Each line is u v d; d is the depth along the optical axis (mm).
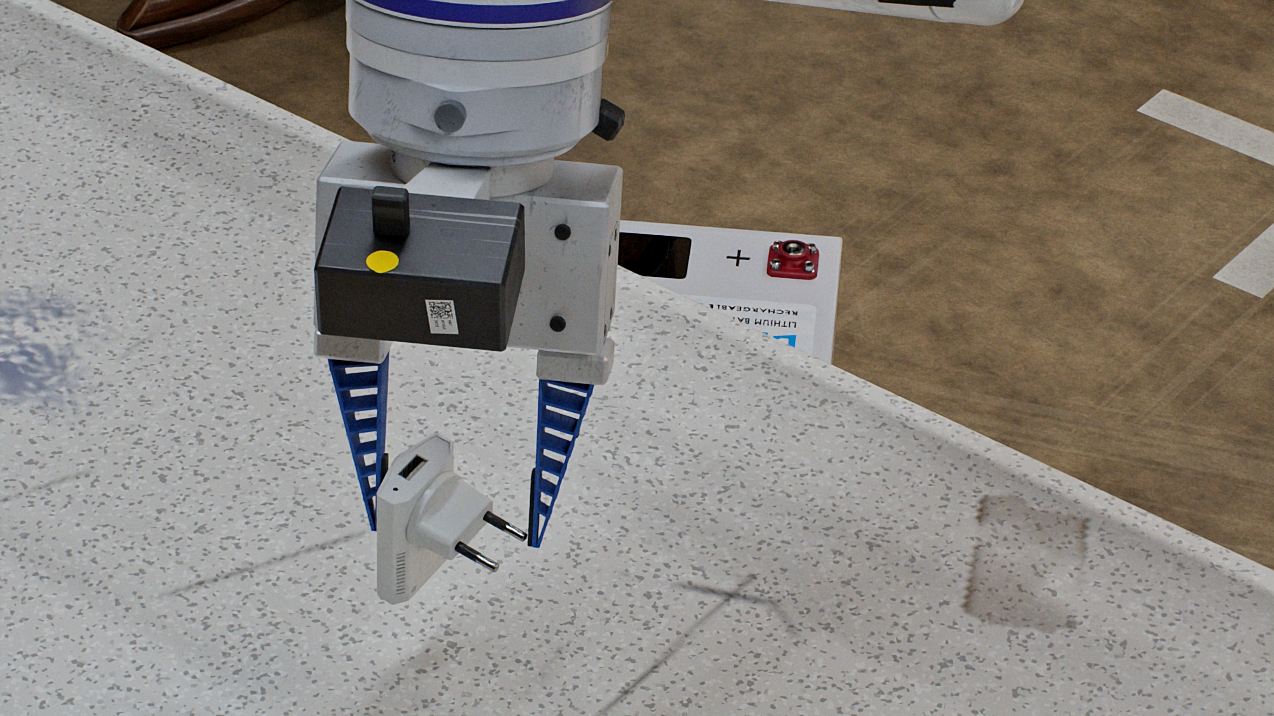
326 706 1373
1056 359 2909
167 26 3247
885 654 1406
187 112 1724
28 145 1697
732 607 1427
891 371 2889
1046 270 3014
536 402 1537
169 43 3257
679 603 1429
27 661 1390
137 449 1503
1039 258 3029
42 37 1779
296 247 1631
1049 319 2955
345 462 1499
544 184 1269
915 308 2964
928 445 1519
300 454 1503
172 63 1761
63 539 1453
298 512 1471
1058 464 2792
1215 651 1412
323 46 3289
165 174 1679
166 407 1528
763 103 3225
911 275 3003
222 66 3255
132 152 1694
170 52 3273
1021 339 2931
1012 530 1472
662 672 1394
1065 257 3031
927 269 3011
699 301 2614
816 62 3286
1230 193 3120
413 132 1228
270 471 1493
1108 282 3002
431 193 1196
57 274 1609
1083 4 3385
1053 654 1408
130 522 1463
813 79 3261
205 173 1680
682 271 2646
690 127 3188
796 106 3222
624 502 1482
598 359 1290
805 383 1554
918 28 3341
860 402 1543
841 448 1516
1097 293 2988
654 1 3371
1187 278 3010
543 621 1417
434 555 1367
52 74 1750
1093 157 3163
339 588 1431
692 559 1452
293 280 1609
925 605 1431
